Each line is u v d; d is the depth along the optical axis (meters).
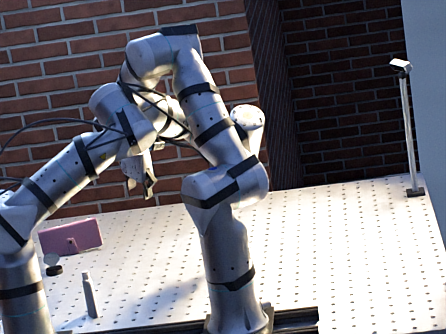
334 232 3.798
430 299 3.201
